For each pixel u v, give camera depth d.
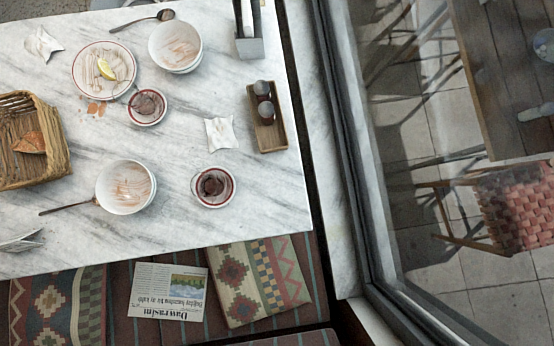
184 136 0.597
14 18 1.437
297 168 0.589
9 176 0.587
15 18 1.437
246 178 0.586
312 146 0.843
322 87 0.865
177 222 0.576
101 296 0.792
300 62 0.874
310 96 0.861
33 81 0.610
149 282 0.838
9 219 0.577
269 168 0.589
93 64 0.608
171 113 0.602
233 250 0.776
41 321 0.740
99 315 0.783
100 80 0.604
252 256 0.769
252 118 0.569
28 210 0.579
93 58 0.609
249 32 0.524
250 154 0.592
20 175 0.581
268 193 0.583
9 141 0.586
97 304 0.781
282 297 0.760
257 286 0.753
